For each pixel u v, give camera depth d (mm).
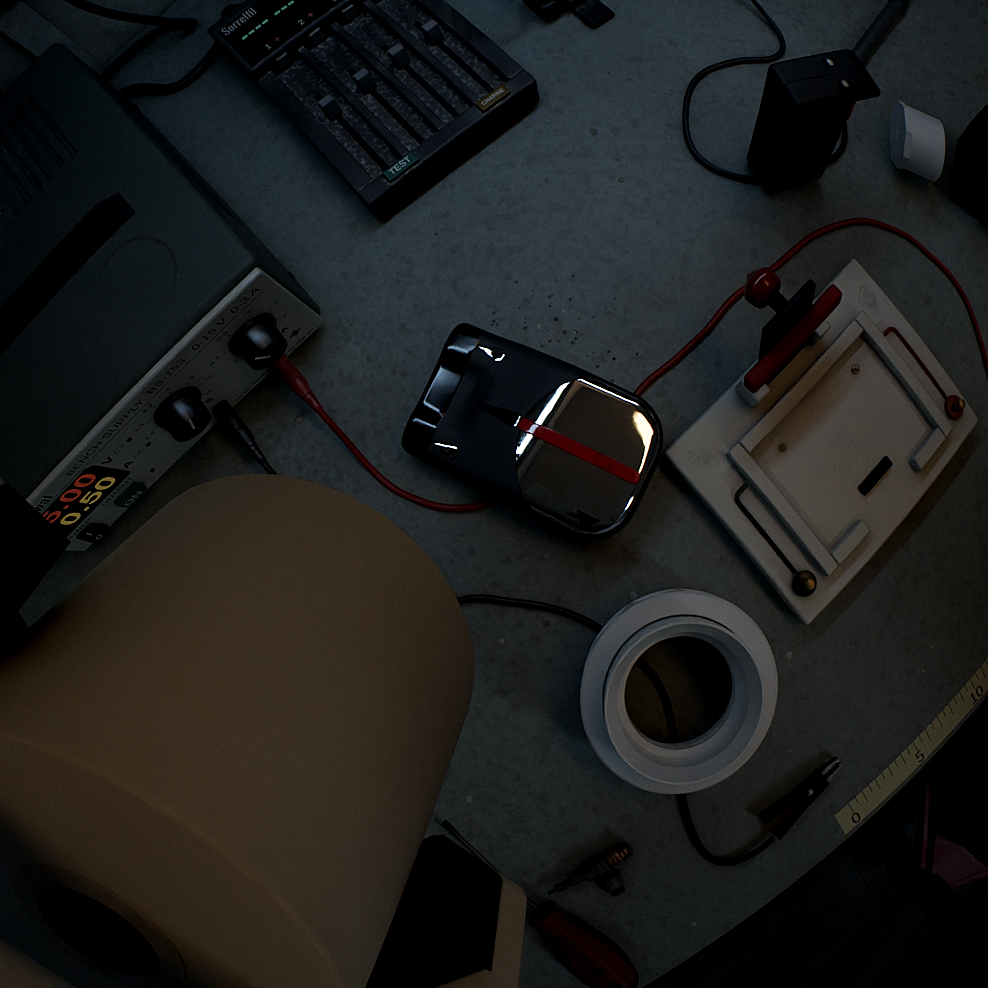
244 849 67
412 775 91
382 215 455
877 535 361
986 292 352
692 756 358
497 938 91
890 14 358
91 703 73
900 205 372
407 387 454
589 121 431
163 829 67
